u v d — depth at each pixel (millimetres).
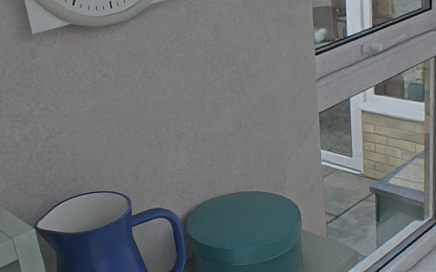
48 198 802
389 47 1646
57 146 796
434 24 1784
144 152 895
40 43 753
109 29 816
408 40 1691
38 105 767
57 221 745
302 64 1101
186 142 947
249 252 839
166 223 951
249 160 1054
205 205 962
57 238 689
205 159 982
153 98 888
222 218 915
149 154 902
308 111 1139
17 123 753
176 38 895
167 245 961
